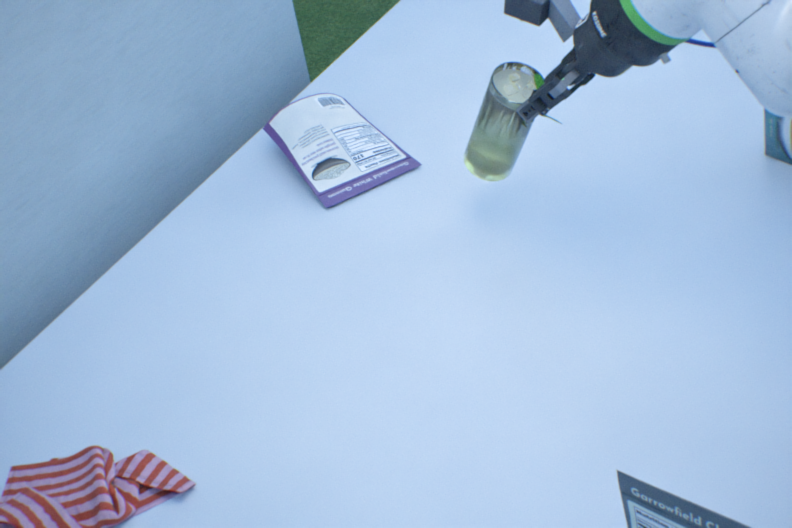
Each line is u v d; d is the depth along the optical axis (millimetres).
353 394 1669
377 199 1982
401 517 1503
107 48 2003
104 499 1553
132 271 1939
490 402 1621
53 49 1913
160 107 2122
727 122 1995
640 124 2026
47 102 1920
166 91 2128
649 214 1854
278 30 2346
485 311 1751
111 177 2055
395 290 1813
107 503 1549
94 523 1557
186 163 2197
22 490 1618
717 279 1728
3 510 1585
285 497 1554
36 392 1766
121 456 1648
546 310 1734
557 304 1739
